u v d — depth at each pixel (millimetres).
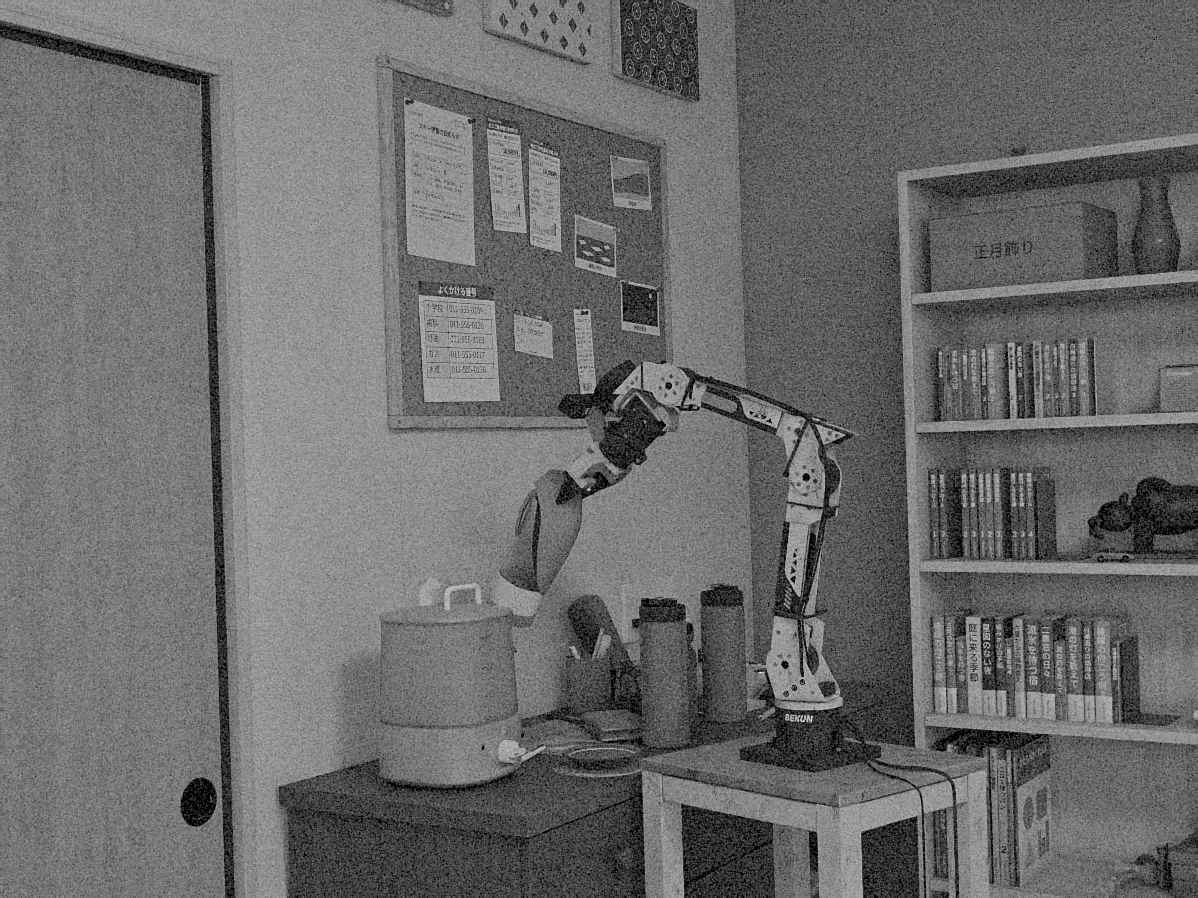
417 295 2586
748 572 3579
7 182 1960
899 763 2141
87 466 2052
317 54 2416
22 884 1953
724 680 2691
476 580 2720
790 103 3519
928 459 3114
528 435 2863
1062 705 2960
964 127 3304
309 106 2398
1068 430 3179
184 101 2209
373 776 2338
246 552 2258
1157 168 3003
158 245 2163
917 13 3355
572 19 2977
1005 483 3055
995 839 3017
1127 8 3120
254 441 2283
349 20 2480
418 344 2585
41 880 1976
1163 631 3086
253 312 2288
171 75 2189
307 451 2375
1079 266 2909
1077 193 3161
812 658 2193
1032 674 2994
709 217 3466
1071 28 3180
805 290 3508
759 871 2614
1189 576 3058
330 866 2252
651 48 3224
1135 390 3107
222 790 2235
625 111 3177
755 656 3591
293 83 2370
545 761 2411
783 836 2392
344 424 2446
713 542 3443
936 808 2090
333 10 2449
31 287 1986
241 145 2276
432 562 2620
